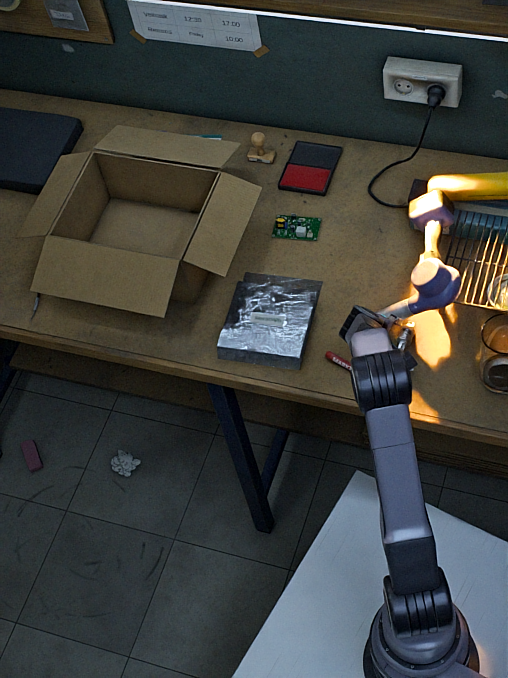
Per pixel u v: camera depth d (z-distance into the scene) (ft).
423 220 6.955
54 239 7.102
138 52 7.923
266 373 6.888
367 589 6.533
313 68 7.489
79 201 7.459
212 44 7.603
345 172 7.751
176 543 9.367
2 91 8.760
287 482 9.546
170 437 9.971
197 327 7.167
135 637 8.946
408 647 5.357
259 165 7.907
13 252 7.767
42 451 10.080
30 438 10.178
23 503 9.799
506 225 7.037
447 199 6.971
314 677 6.282
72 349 7.274
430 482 9.354
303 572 6.650
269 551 9.205
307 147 7.927
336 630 6.419
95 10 7.644
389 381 4.827
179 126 8.250
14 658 8.990
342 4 5.782
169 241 7.602
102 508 9.658
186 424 10.025
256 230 7.564
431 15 5.636
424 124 7.595
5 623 9.175
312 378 6.819
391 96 7.231
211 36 7.541
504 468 8.502
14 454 10.104
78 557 9.423
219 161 7.319
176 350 7.086
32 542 9.567
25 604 9.246
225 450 9.813
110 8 7.638
